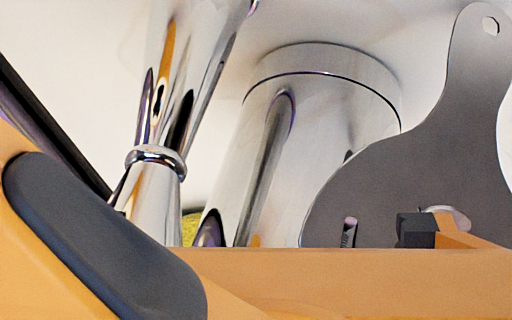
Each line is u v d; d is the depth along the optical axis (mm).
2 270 122
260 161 406
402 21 418
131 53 469
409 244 289
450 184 375
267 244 381
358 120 418
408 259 247
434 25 417
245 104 442
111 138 534
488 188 382
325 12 422
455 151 379
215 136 515
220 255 249
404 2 409
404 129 481
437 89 452
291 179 397
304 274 239
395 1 409
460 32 390
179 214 366
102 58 477
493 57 394
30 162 134
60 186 136
